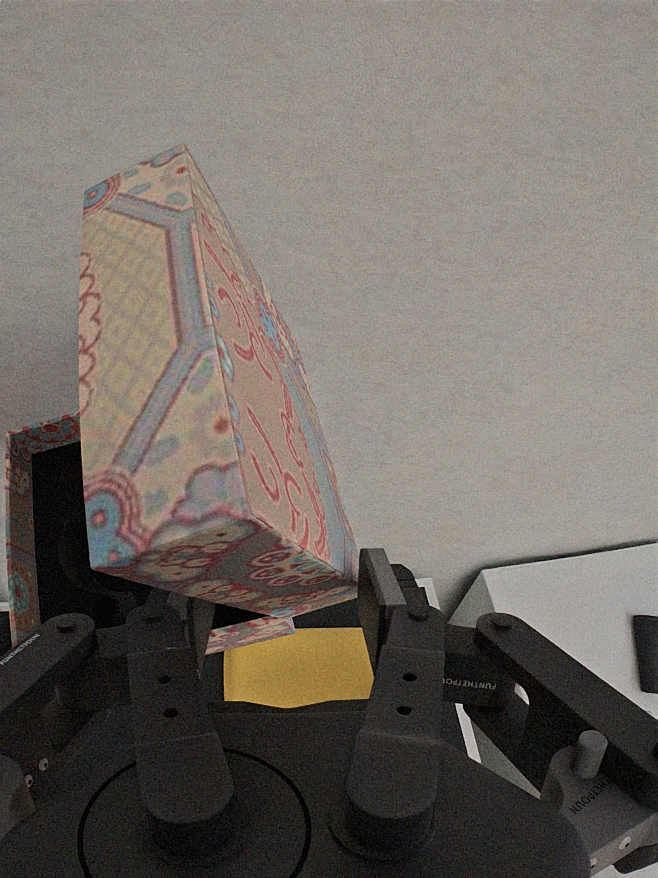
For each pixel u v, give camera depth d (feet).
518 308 1.127
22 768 0.260
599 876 1.247
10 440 0.716
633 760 0.238
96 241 0.402
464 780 0.237
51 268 0.870
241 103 0.729
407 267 1.010
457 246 0.990
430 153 0.840
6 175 0.725
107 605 0.722
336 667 1.620
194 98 0.709
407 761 0.218
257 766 0.242
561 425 1.466
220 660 1.618
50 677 0.294
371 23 0.665
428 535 1.796
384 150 0.826
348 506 1.585
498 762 1.797
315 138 0.793
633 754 0.242
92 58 0.628
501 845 0.196
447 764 0.248
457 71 0.736
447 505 1.674
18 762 0.257
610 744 0.254
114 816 0.200
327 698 1.566
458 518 1.746
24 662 0.295
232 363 0.352
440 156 0.846
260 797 0.222
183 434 0.310
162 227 0.388
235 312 0.414
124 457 0.314
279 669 1.592
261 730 0.269
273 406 0.437
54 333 0.973
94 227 0.411
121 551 0.290
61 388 1.077
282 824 0.208
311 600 0.547
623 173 0.903
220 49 0.661
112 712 1.449
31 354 0.996
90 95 0.669
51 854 0.173
